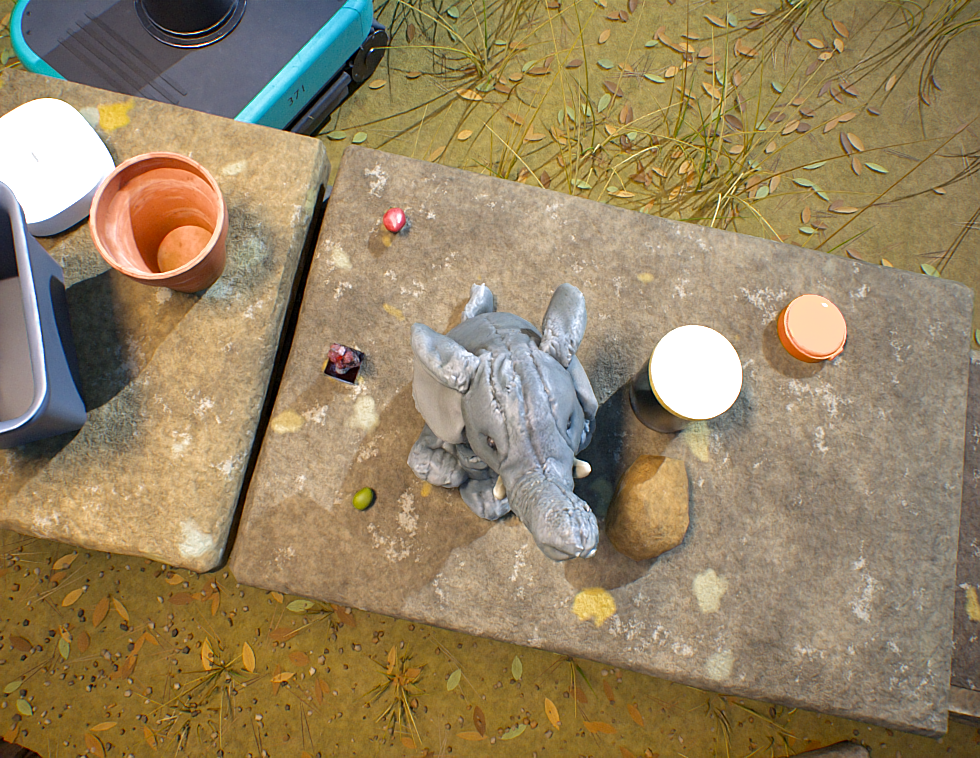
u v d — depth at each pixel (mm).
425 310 813
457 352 606
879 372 826
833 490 794
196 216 796
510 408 574
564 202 850
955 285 856
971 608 851
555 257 835
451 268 825
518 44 1633
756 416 807
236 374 787
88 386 775
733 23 1759
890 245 1657
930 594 776
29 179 778
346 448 776
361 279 817
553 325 611
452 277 823
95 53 1386
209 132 845
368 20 1507
